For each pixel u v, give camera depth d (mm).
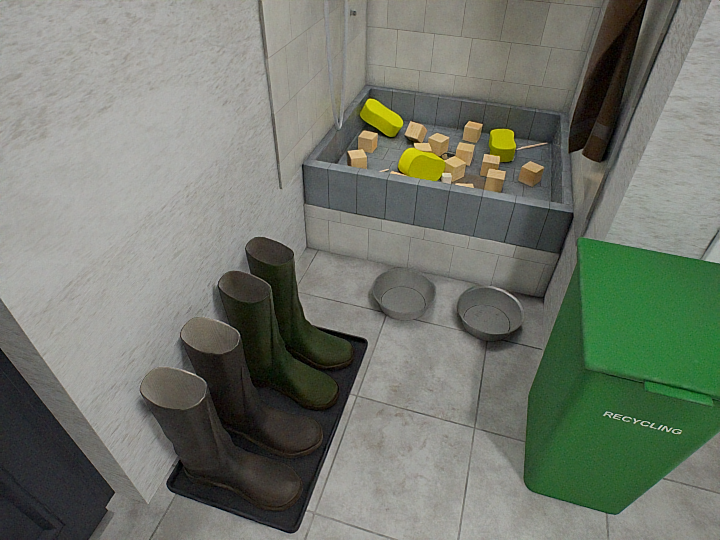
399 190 1520
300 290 1638
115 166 788
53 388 796
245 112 1161
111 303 848
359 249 1735
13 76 588
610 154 1106
